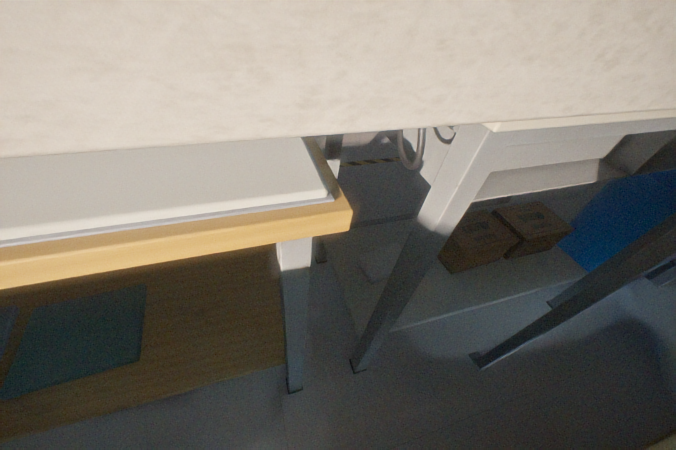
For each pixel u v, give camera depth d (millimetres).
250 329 783
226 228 228
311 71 86
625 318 1101
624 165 512
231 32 73
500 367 930
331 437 763
